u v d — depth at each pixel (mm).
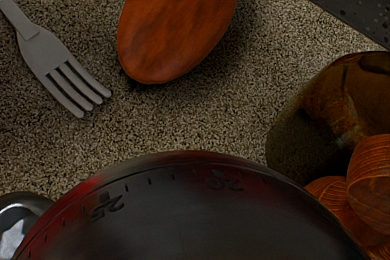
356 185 320
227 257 92
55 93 443
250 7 519
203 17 450
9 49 448
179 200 103
